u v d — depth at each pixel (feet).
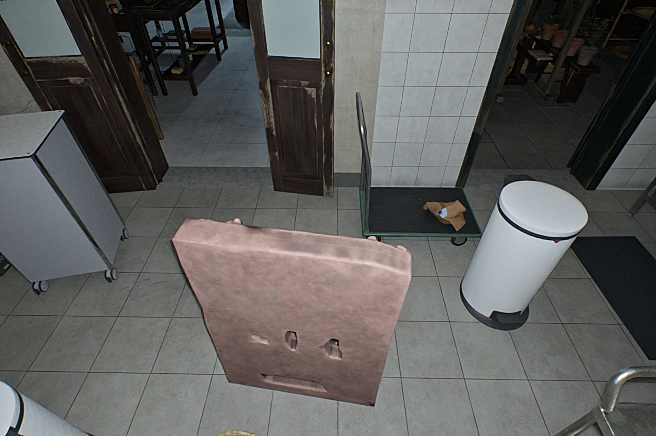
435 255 7.179
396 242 7.448
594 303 6.332
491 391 5.216
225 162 9.681
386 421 4.922
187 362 5.548
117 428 4.864
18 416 3.278
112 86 7.018
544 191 5.072
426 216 7.300
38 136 5.118
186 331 5.941
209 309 3.820
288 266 3.060
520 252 4.930
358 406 5.067
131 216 8.066
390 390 5.230
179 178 9.112
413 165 8.359
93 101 7.087
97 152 7.856
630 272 6.830
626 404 2.581
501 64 6.663
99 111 7.240
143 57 11.937
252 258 3.065
